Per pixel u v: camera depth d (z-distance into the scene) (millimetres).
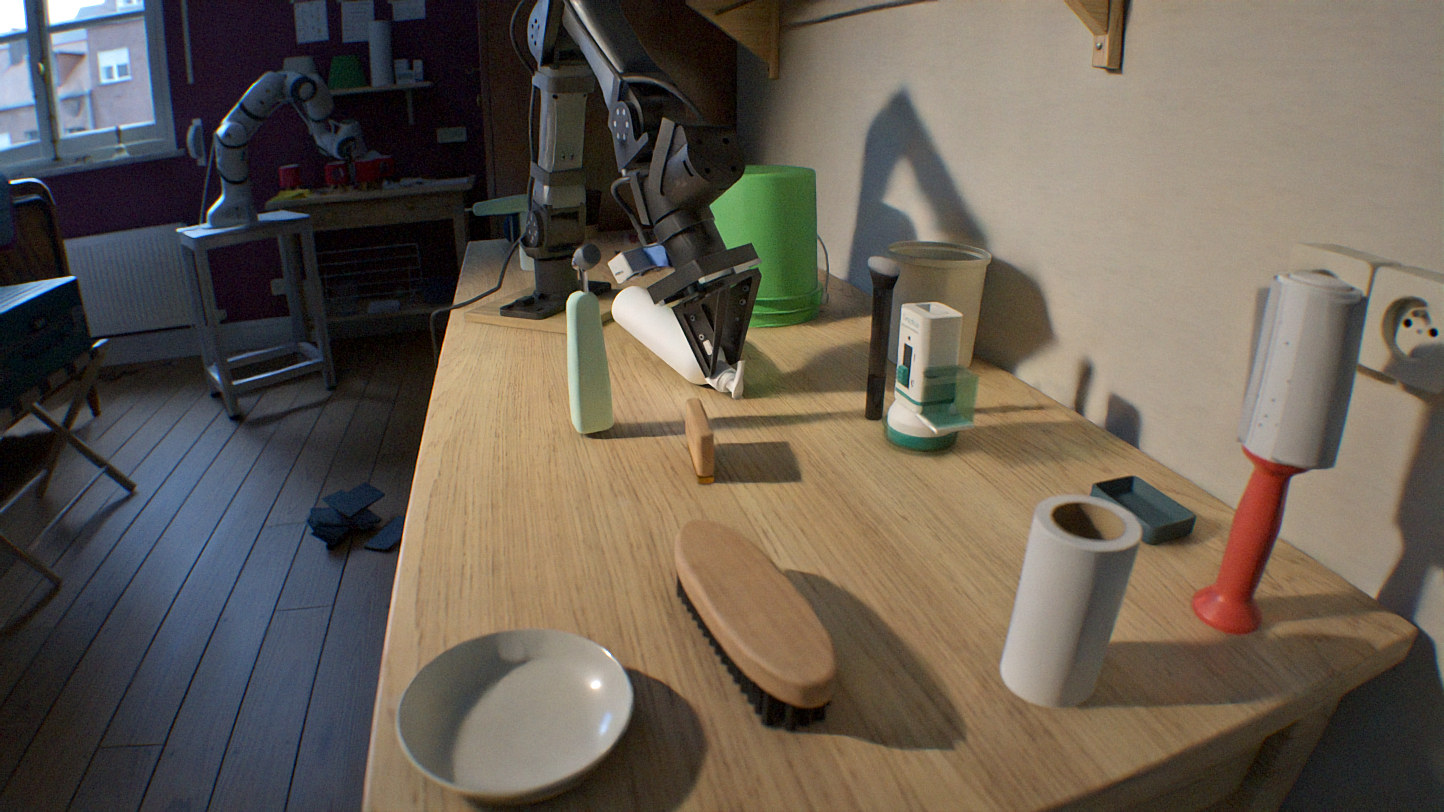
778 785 327
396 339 3526
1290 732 424
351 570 1747
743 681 382
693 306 754
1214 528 522
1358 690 447
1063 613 345
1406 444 411
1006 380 822
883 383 706
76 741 1131
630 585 476
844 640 425
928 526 540
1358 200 427
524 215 1550
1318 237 464
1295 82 458
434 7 3140
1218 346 571
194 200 3119
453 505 566
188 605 1564
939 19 908
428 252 3549
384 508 2035
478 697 371
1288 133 474
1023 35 757
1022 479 605
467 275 1322
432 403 758
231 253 3261
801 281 1005
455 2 3159
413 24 3142
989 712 366
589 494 586
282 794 1105
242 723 1246
